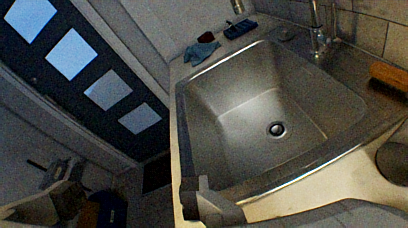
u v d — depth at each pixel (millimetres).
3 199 777
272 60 661
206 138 577
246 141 656
